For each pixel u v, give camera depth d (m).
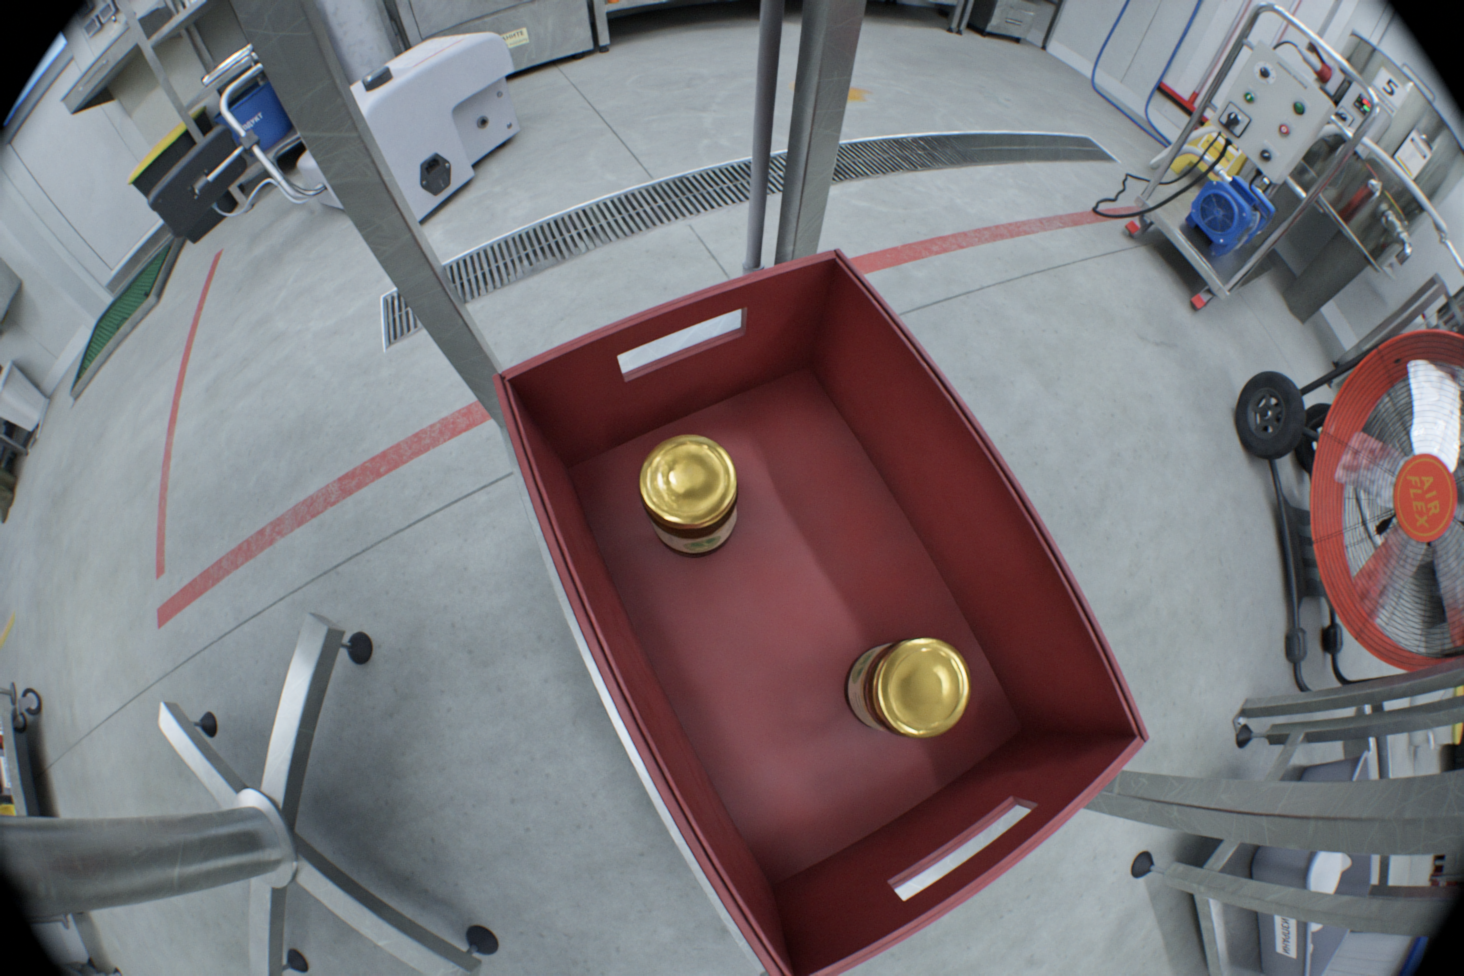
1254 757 0.530
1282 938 0.213
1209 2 0.689
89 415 0.740
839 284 0.340
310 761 0.518
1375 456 0.443
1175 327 0.881
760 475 0.417
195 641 0.556
